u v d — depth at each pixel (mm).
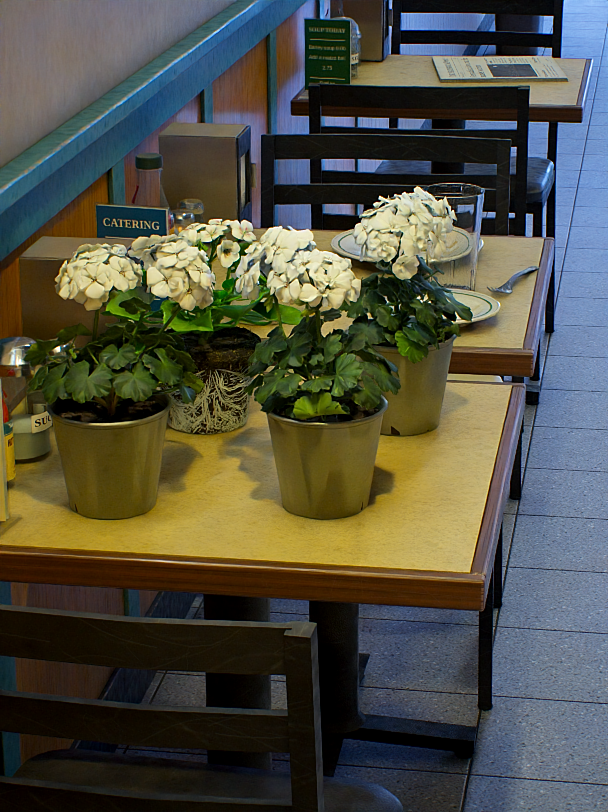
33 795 1766
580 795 3077
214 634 1659
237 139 3127
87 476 2104
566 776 3132
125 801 1746
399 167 4993
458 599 1984
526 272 3005
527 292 2923
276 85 4327
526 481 4308
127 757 2229
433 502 2164
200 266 2082
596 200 6700
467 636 3600
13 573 2054
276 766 3167
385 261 2229
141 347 2324
